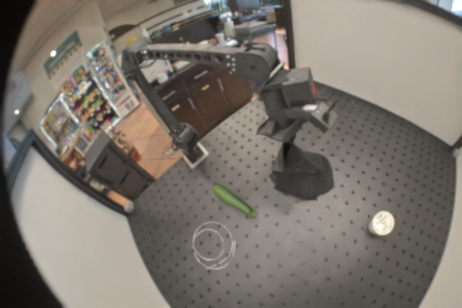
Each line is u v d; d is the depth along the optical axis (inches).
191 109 57.18
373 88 30.97
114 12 98.75
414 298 7.11
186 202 22.17
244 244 17.62
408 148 23.90
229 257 16.36
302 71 11.53
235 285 13.57
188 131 23.35
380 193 19.79
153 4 148.68
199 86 55.21
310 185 20.63
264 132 14.38
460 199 12.99
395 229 15.60
